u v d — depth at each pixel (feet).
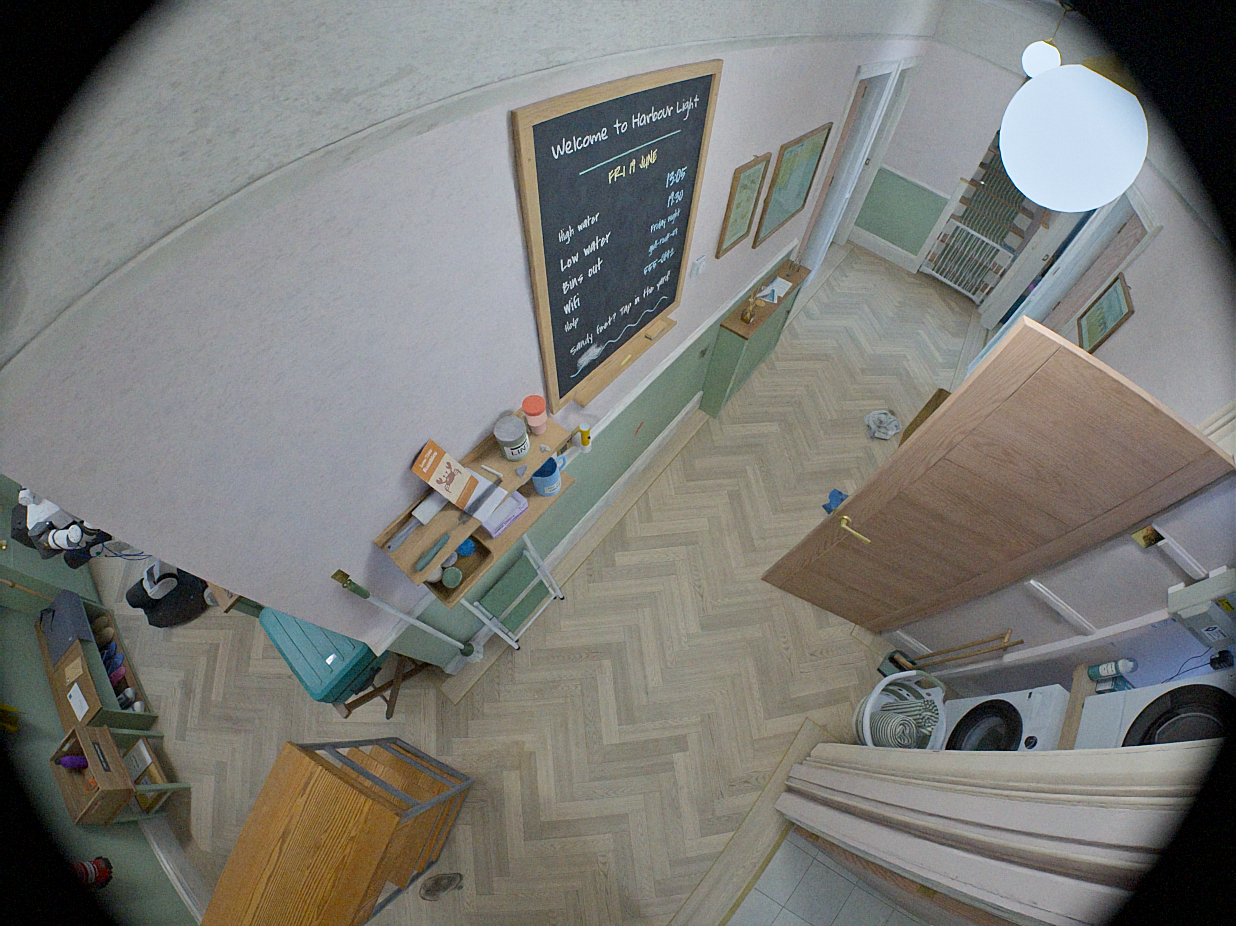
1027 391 2.987
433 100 1.844
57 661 5.340
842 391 11.020
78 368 1.219
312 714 6.864
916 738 6.552
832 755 6.154
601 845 6.134
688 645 7.812
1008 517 4.083
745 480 9.570
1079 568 3.976
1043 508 3.718
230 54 1.047
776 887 5.765
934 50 8.746
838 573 6.832
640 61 2.636
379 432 3.011
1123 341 4.502
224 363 1.813
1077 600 4.225
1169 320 3.557
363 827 3.663
